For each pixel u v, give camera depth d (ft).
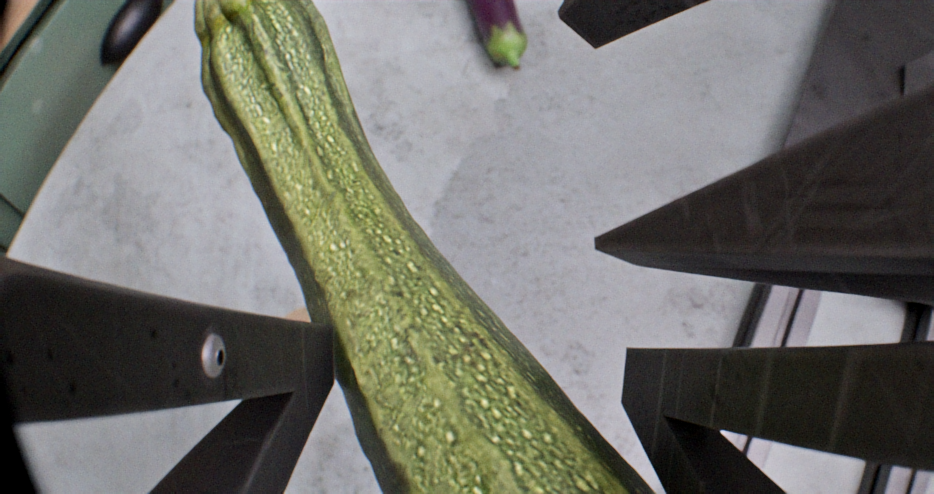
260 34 0.334
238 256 1.215
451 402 0.265
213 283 1.167
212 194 1.233
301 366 0.245
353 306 0.293
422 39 1.587
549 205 1.549
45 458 0.793
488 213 1.486
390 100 1.495
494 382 0.282
